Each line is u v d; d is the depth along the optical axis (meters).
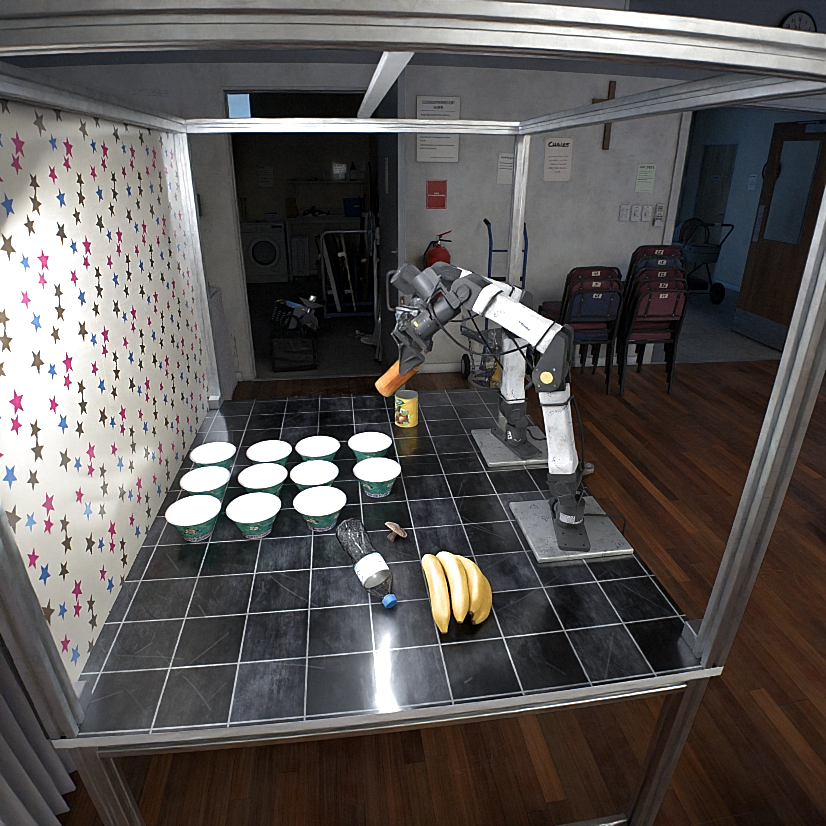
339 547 1.224
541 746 1.560
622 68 3.728
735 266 7.726
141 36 0.454
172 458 1.479
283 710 0.846
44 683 0.735
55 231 0.892
